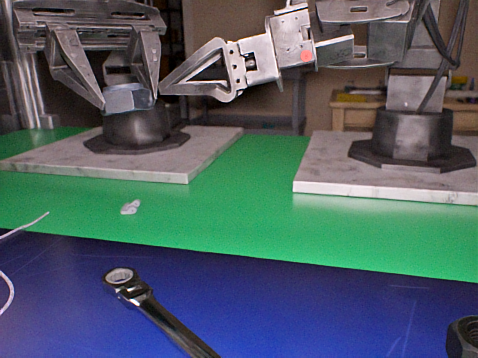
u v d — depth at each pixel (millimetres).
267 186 623
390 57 361
